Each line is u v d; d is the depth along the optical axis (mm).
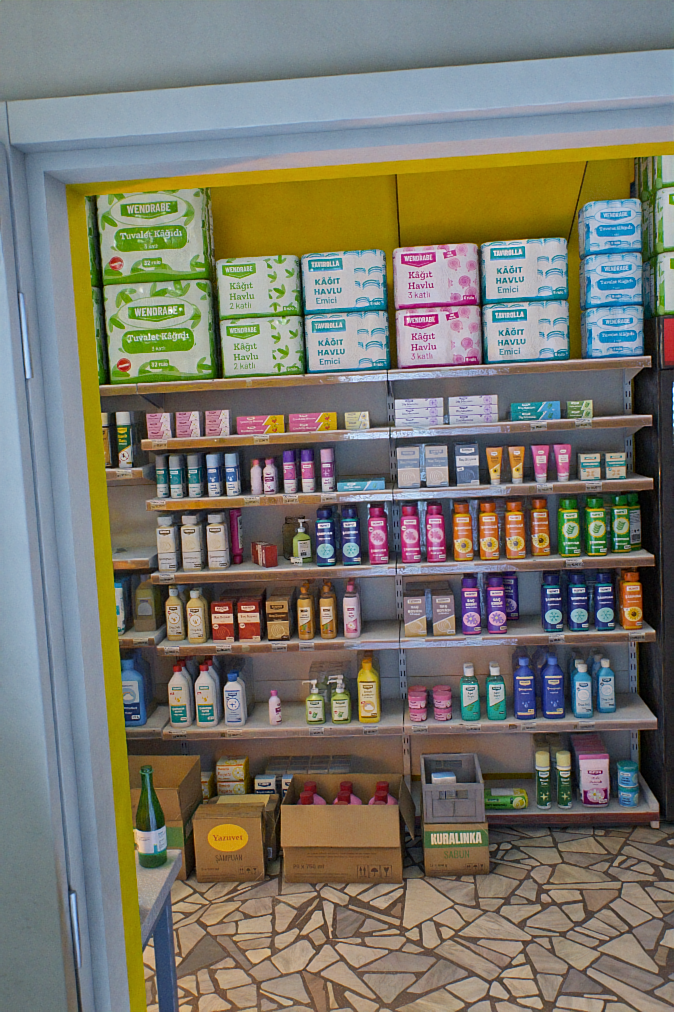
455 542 3769
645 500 3923
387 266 4026
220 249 4071
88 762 1255
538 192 3626
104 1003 1291
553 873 3500
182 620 3951
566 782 3825
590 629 3792
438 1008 2764
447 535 4086
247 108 1105
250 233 4054
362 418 3739
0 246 1092
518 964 2957
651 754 4009
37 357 1188
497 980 2883
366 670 3858
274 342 3735
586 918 3193
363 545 4118
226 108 1107
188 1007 2828
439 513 3818
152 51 1151
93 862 1270
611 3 1106
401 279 3669
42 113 1124
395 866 3475
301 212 4029
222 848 3539
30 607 1135
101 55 1156
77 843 1252
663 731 3798
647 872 3471
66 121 1123
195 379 3771
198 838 3538
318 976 2949
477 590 3783
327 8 1131
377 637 3839
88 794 1260
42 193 1180
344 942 3125
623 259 3599
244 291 3723
